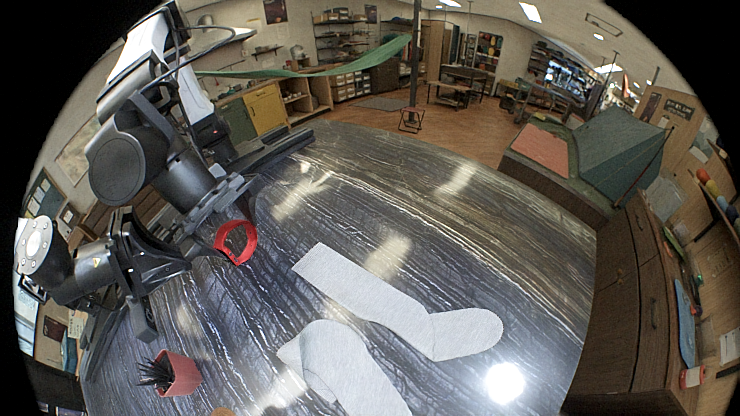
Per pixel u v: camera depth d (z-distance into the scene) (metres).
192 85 0.152
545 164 1.114
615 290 0.666
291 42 1.465
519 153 1.184
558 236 0.324
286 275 0.290
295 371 0.216
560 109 3.755
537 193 0.382
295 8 0.905
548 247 0.311
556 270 0.290
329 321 0.254
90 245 0.077
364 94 2.991
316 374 0.218
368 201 0.356
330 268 0.292
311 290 0.279
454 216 0.339
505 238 0.318
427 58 3.021
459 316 0.258
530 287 0.276
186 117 0.120
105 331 0.200
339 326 0.254
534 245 0.312
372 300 0.267
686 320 0.211
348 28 1.727
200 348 0.236
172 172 0.117
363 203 0.354
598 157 0.952
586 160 1.089
